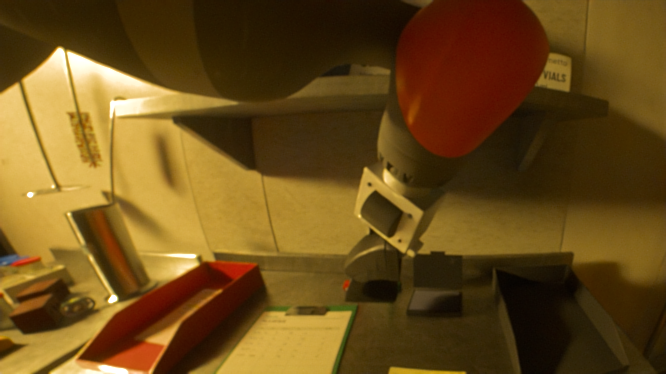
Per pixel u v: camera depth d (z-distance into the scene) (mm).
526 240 712
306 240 533
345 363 293
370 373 291
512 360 356
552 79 416
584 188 706
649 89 655
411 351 351
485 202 643
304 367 258
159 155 307
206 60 60
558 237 737
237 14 57
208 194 395
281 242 510
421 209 255
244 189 434
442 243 647
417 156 203
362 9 142
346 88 272
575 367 355
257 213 464
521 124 580
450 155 215
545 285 595
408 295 495
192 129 239
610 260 827
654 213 815
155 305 206
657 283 953
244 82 83
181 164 342
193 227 397
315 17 97
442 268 522
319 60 127
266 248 499
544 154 642
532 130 489
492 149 602
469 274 616
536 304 518
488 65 153
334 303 416
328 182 510
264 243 493
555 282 612
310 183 495
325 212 529
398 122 184
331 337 329
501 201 654
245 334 266
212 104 203
